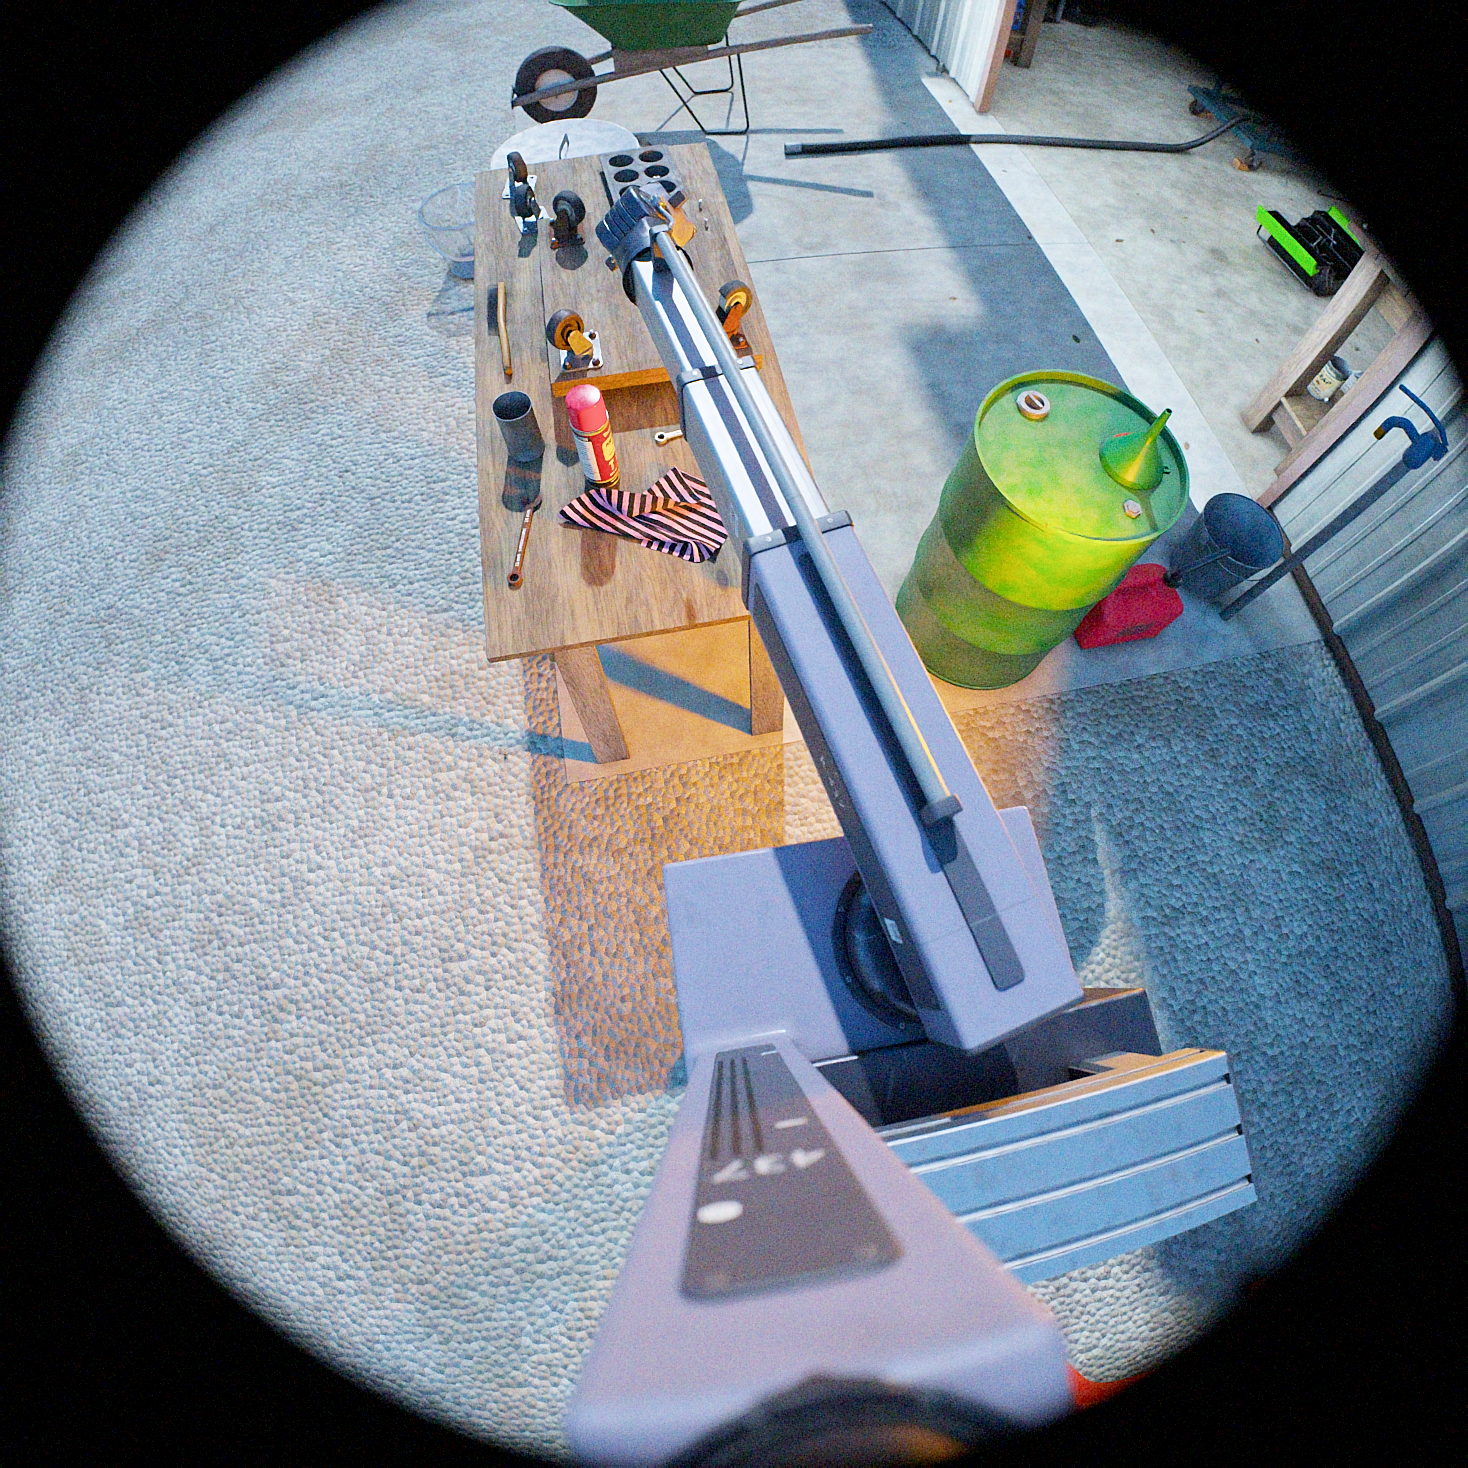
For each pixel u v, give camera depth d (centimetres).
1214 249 281.7
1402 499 167.7
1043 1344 8.7
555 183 165.9
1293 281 277.5
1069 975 43.4
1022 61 341.6
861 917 54.7
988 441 138.0
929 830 46.6
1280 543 189.8
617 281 139.8
